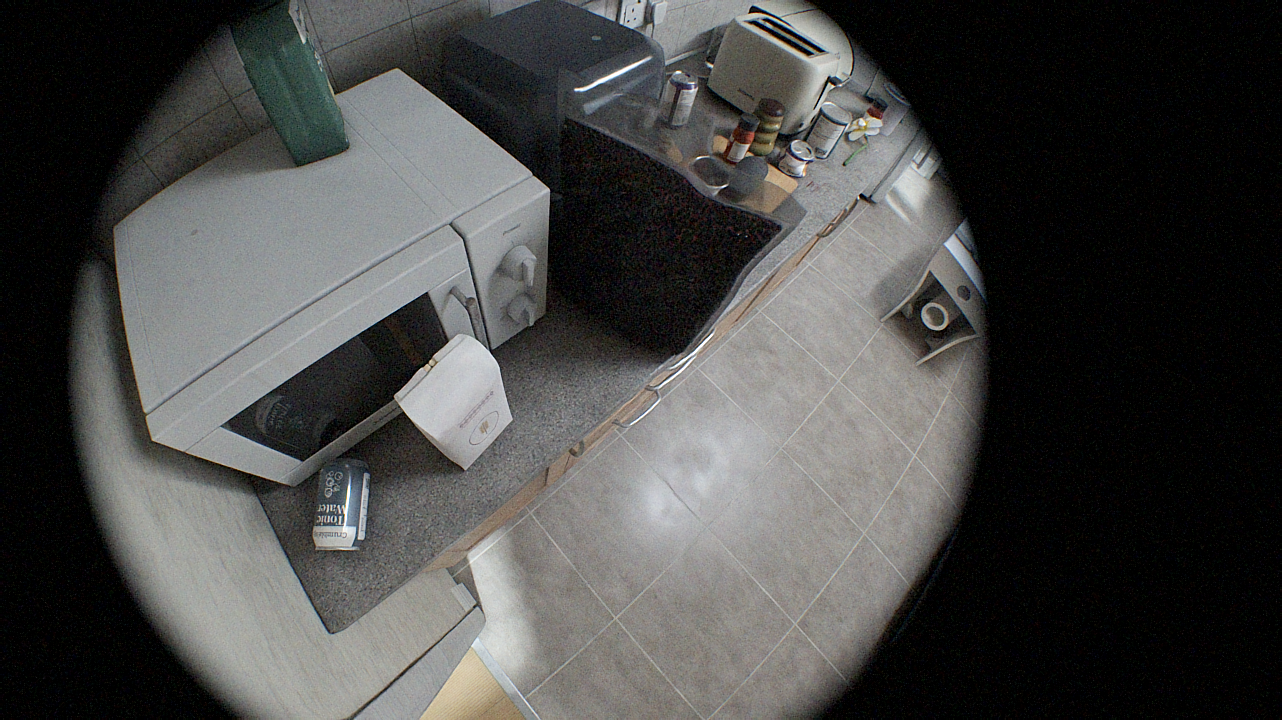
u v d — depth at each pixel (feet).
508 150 1.758
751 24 2.522
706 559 4.294
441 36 2.016
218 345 1.146
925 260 6.077
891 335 5.449
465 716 3.687
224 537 1.387
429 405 1.282
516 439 1.906
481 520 1.791
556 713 3.690
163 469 1.296
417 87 1.696
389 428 1.942
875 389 5.093
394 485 1.825
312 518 1.763
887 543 4.235
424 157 1.476
